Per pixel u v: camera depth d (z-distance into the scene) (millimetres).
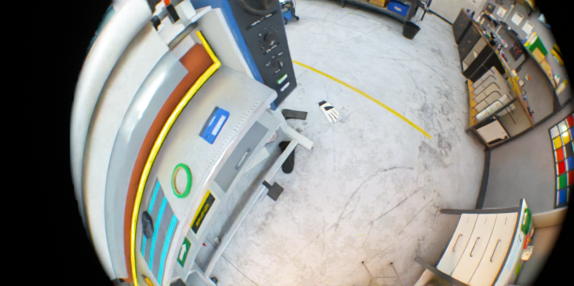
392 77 1537
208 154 313
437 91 1501
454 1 1824
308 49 1694
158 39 145
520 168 509
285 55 439
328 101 1410
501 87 817
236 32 241
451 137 1287
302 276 887
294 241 1000
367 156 1230
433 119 1358
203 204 710
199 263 823
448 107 1423
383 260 923
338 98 1422
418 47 1825
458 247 556
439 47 1920
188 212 258
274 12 278
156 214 235
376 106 1394
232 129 335
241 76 396
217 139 326
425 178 1152
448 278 433
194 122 346
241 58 323
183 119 351
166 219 237
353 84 1484
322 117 1351
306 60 1616
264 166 1203
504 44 711
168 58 819
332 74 1531
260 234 1009
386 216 1059
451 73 1664
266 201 1106
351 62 1604
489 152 1129
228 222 1026
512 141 724
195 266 710
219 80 397
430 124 1336
